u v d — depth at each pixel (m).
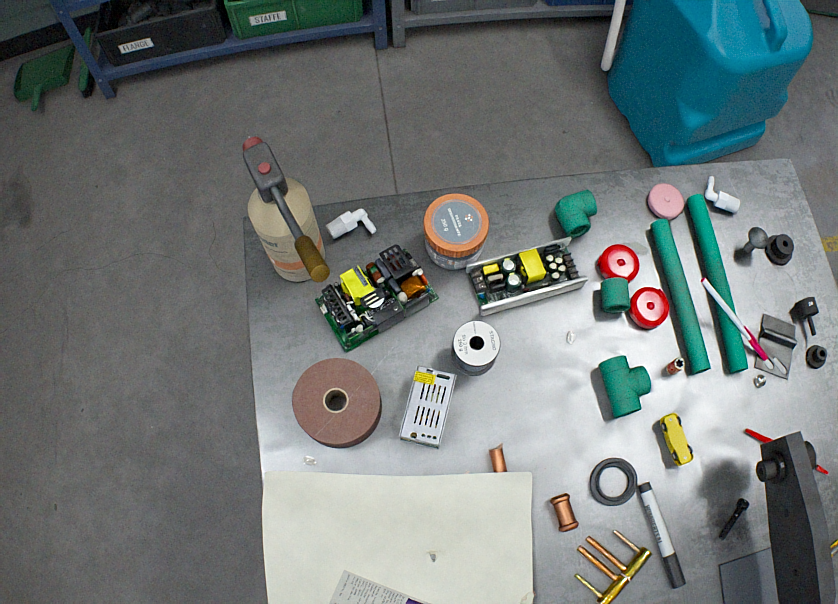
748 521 0.693
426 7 1.882
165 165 1.855
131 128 1.907
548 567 0.681
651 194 0.835
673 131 1.676
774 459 0.616
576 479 0.717
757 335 0.778
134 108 1.936
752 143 1.869
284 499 0.685
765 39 1.388
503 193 0.846
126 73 1.867
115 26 1.858
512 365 0.765
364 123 1.902
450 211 0.766
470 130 1.895
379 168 1.847
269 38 1.879
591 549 0.688
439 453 0.729
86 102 1.952
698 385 0.756
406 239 0.822
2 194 1.829
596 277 0.805
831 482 0.705
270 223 0.664
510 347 0.773
